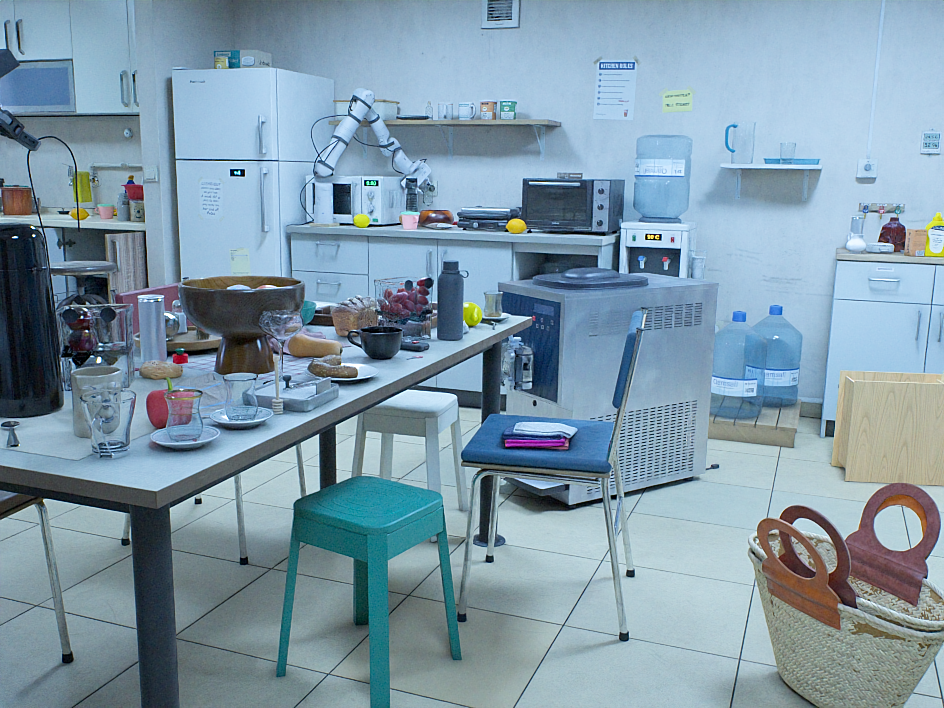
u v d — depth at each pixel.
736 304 4.715
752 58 4.483
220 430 1.626
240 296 1.949
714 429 4.254
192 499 3.386
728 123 4.575
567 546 3.012
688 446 3.611
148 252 5.110
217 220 4.939
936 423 3.614
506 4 4.857
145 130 4.974
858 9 4.282
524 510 3.327
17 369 1.657
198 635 2.402
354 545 2.047
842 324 4.174
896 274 4.058
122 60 5.486
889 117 4.314
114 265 4.675
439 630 2.447
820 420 4.623
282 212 4.878
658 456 3.528
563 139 4.887
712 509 3.367
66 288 5.518
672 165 4.366
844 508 3.397
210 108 4.831
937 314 4.027
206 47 5.261
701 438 3.645
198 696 2.124
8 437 1.525
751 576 2.808
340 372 1.965
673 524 3.215
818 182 4.474
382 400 2.183
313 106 5.077
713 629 2.476
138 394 1.867
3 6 5.734
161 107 4.954
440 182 5.181
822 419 4.298
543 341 3.264
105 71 5.544
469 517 2.445
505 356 3.280
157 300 2.138
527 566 2.854
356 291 4.823
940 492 3.587
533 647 2.367
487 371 2.912
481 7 4.921
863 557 2.157
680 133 4.666
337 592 2.658
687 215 4.725
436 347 2.424
